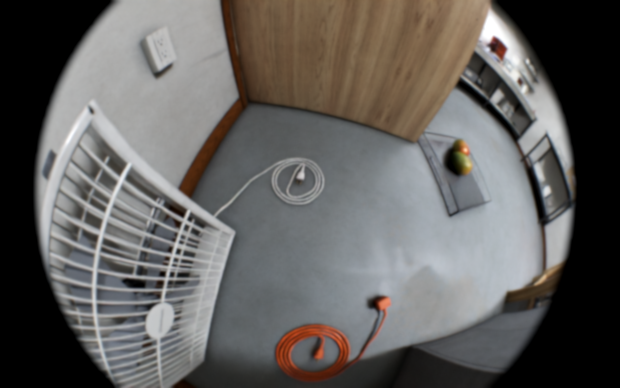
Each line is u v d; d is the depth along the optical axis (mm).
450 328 350
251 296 436
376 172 647
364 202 588
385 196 602
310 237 528
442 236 535
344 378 306
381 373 302
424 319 392
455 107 1076
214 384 248
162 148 375
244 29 428
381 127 735
